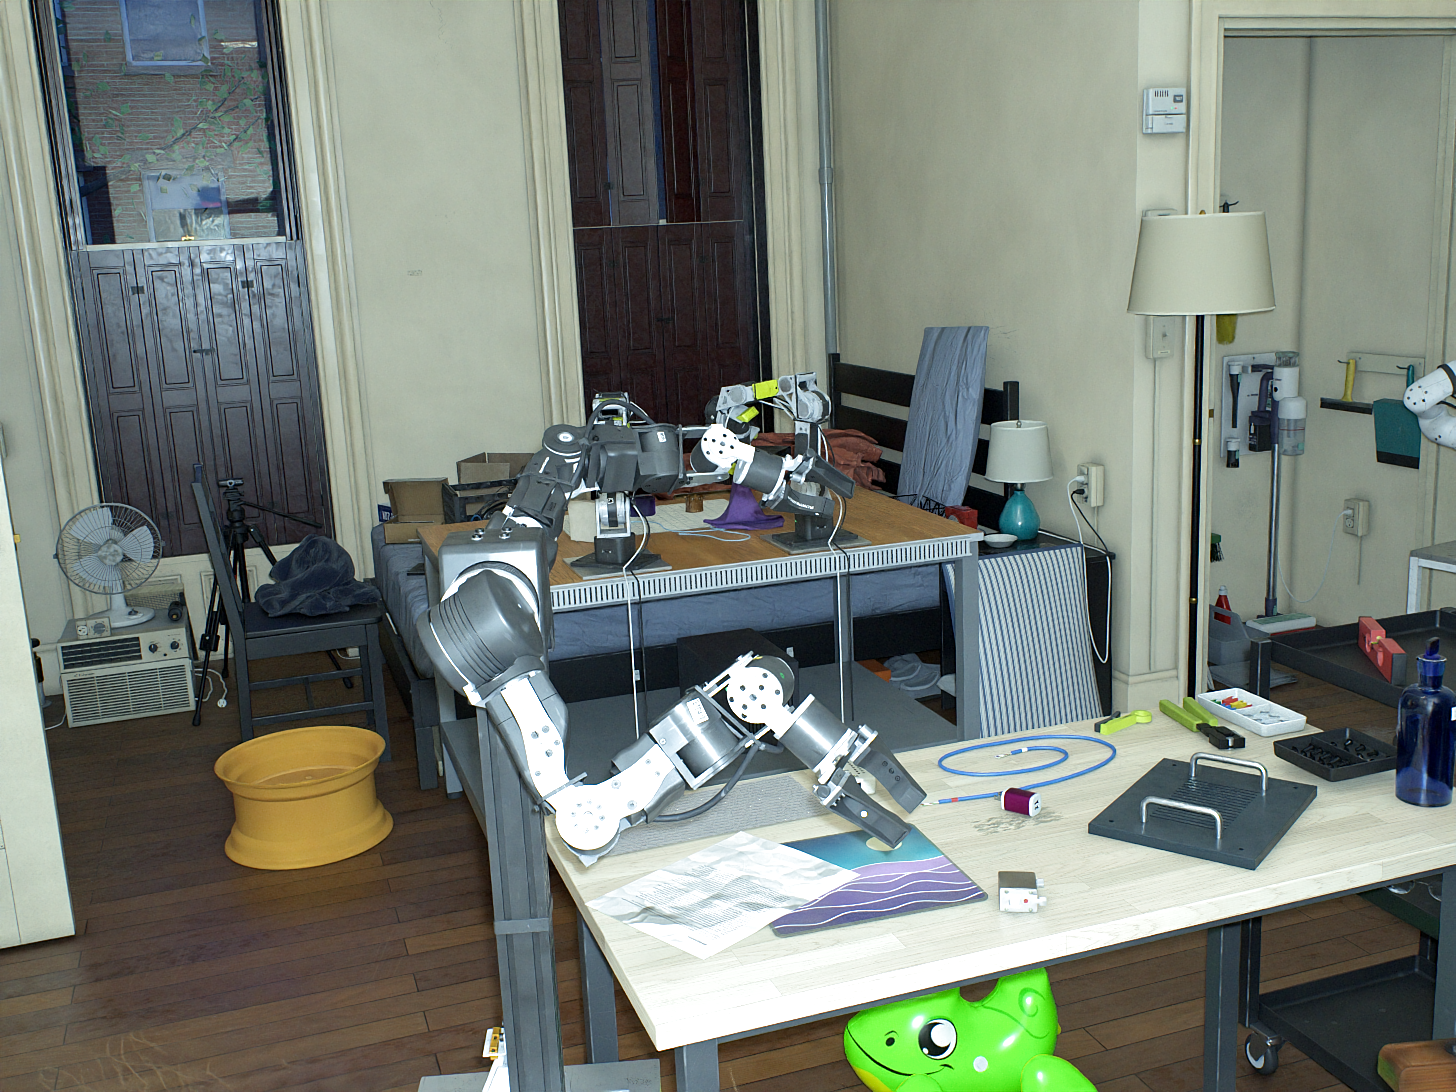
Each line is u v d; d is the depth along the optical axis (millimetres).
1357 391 5066
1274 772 2102
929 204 5157
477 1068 2759
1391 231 4837
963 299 5000
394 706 4949
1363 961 2993
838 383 5854
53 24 5165
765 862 1876
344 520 5504
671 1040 1516
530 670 1402
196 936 3347
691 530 3761
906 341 5456
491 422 5632
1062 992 2929
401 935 3305
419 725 4137
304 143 5207
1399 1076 1724
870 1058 2488
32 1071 2821
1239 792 1997
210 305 5409
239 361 5473
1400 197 4784
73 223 5306
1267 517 5417
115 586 5017
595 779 3565
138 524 4993
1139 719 2324
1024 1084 2471
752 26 5742
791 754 3670
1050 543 4434
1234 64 5004
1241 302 3676
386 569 4810
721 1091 2648
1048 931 1668
